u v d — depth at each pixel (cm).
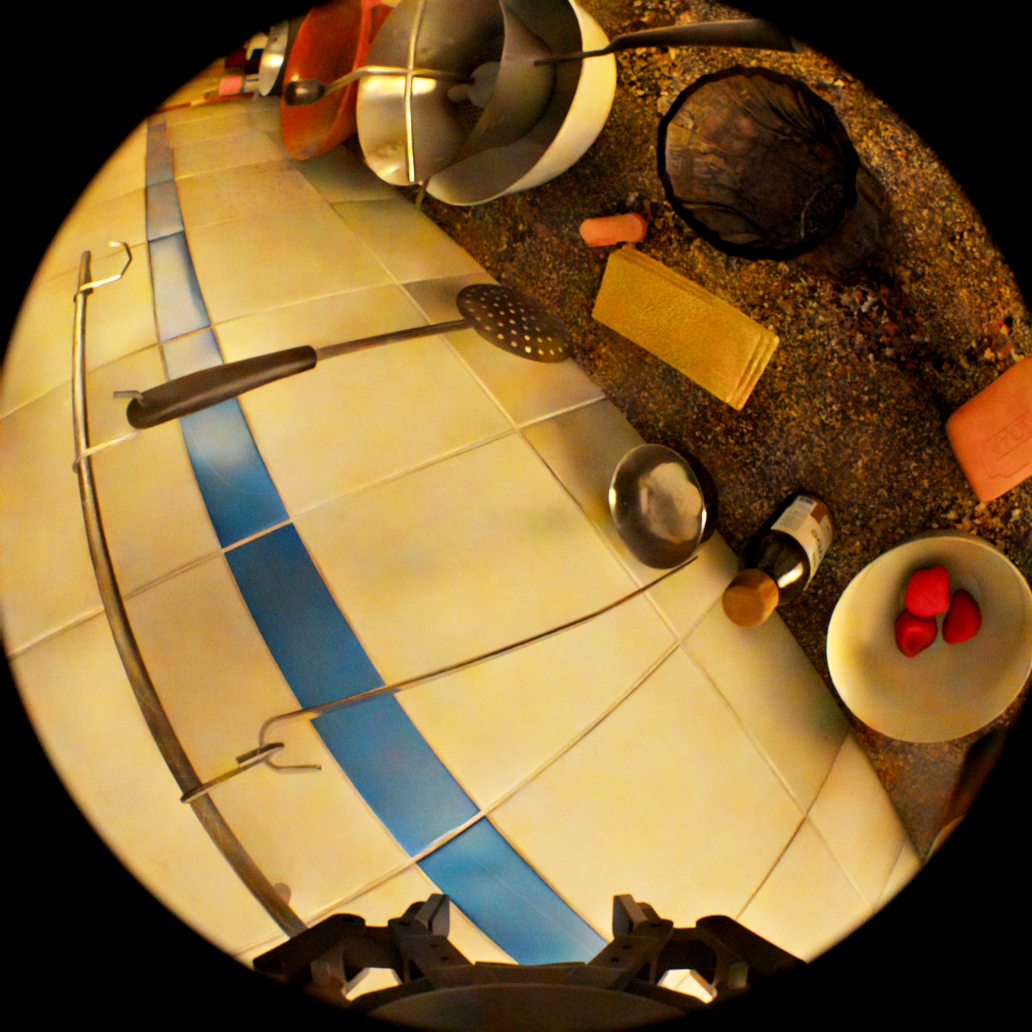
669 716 29.6
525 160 36.4
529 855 21.6
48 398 22.4
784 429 32.0
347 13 34.0
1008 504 19.2
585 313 41.6
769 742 31.1
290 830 17.9
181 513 24.2
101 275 29.7
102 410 24.5
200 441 27.0
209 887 13.9
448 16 23.1
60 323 25.4
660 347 35.4
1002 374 16.7
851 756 33.1
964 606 21.8
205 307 32.9
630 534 35.1
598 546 35.0
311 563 26.3
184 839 14.9
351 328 37.5
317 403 32.3
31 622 15.8
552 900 20.2
